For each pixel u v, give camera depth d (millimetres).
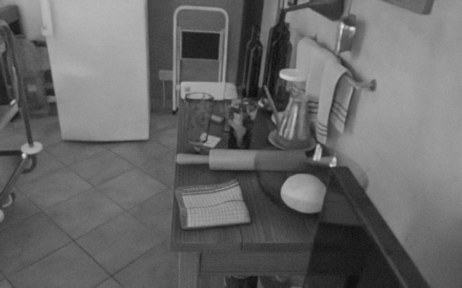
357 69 930
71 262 1685
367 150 870
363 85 842
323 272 588
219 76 3048
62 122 2495
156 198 2121
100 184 2204
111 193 2136
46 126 2788
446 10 619
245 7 2736
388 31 793
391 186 768
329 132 1098
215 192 863
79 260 1698
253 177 950
